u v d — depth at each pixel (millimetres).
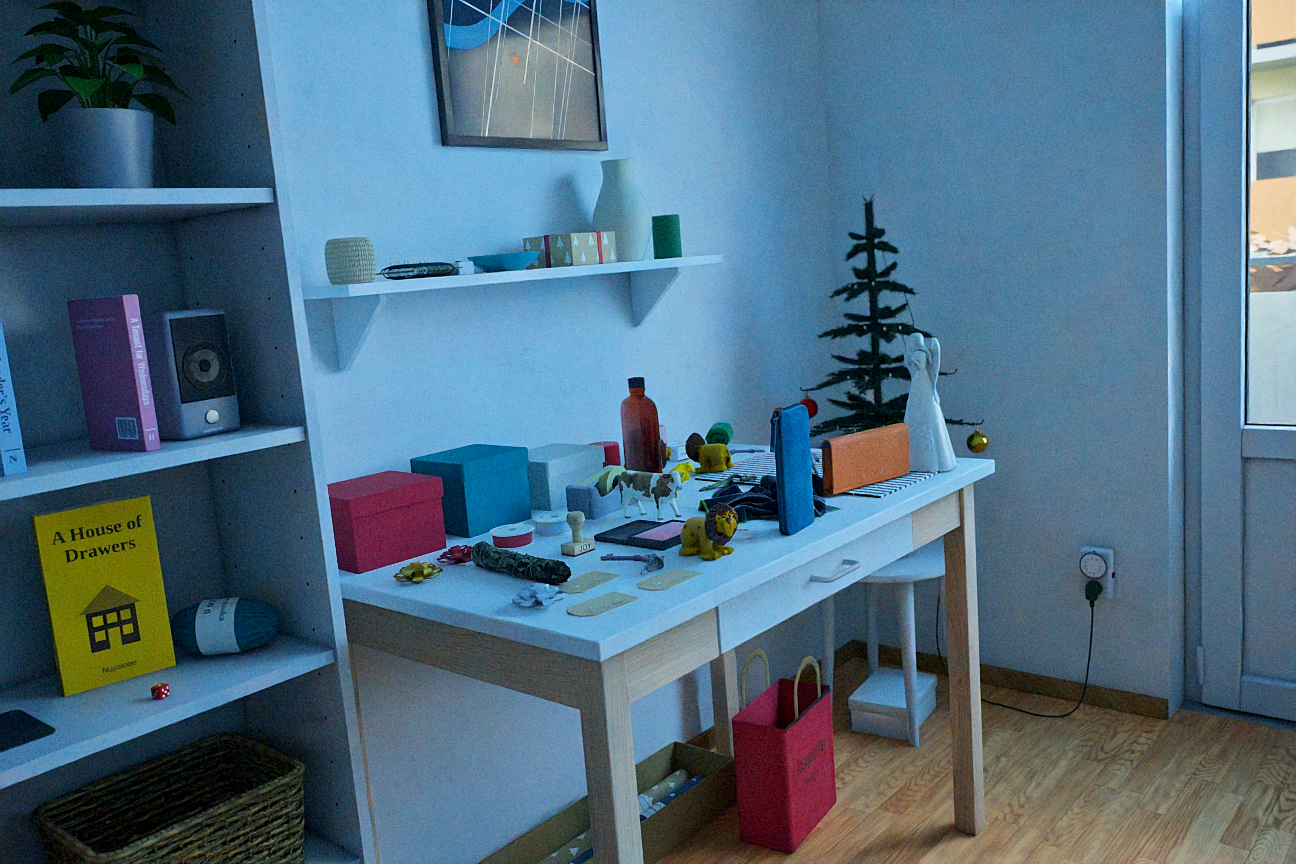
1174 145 2388
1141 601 2546
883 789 2330
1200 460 2520
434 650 1505
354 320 1729
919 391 1969
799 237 2804
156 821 1500
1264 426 2421
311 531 1424
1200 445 2515
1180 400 2506
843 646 3044
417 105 1878
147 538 1388
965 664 2069
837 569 1688
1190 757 2360
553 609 1357
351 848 1497
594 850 1339
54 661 1432
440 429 1945
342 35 1760
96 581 1353
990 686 2815
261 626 1428
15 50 1367
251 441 1335
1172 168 2383
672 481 1753
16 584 1393
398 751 1904
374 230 1822
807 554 1553
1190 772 2296
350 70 1774
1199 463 2523
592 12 2166
